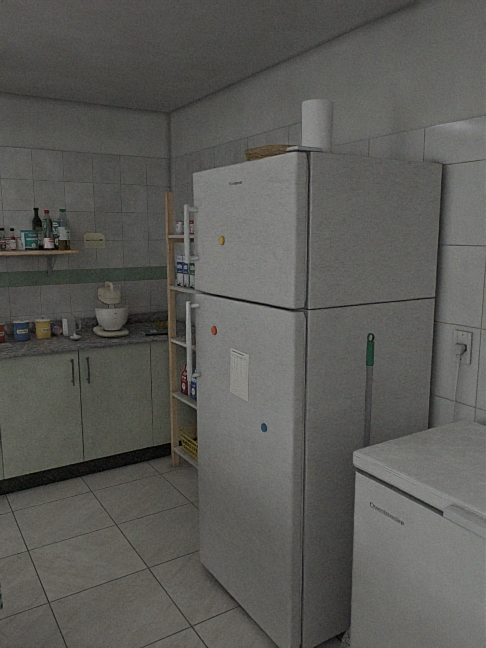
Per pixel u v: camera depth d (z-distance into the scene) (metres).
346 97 2.455
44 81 3.165
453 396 2.099
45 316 3.733
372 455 1.637
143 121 3.920
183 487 3.329
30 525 2.900
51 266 3.709
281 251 1.751
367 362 1.803
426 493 1.443
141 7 2.134
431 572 1.458
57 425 3.296
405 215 1.938
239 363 2.038
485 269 1.935
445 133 2.025
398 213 1.918
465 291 2.012
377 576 1.638
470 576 1.352
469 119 1.936
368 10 2.169
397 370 2.028
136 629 2.135
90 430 3.412
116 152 3.847
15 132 3.485
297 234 1.693
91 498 3.194
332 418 1.883
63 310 3.793
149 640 2.078
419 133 2.124
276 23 2.301
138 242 4.017
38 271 3.669
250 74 3.038
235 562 2.209
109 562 2.571
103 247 3.882
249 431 2.023
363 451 1.667
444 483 1.453
